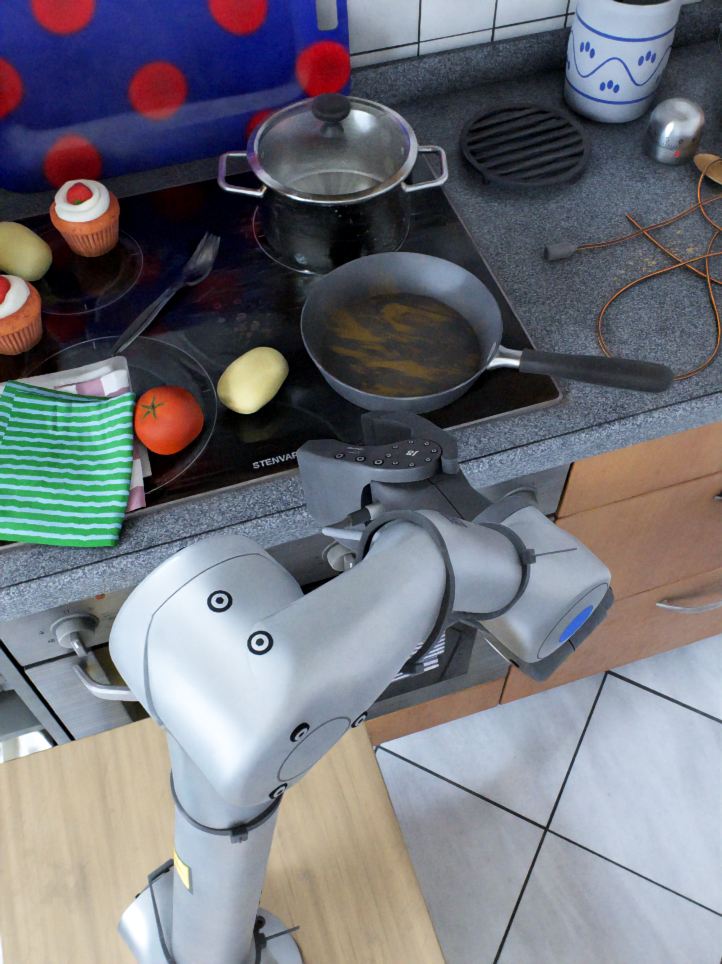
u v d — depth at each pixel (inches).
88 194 39.76
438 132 46.87
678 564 51.50
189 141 44.95
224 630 11.96
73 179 44.41
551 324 39.50
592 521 43.85
